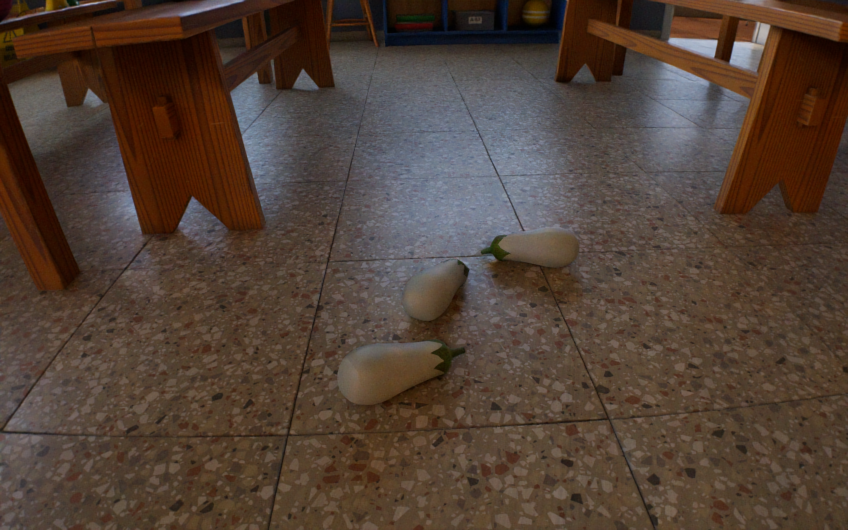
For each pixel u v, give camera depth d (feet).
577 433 1.905
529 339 2.387
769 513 1.556
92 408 2.024
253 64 4.576
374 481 1.744
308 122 5.696
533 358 2.274
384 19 10.434
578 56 7.194
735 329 2.409
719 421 1.919
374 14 11.414
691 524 1.552
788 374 2.122
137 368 2.243
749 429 1.873
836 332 2.350
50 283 2.771
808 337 2.330
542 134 5.151
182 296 2.742
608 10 6.841
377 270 2.941
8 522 1.532
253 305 2.661
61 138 5.615
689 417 1.946
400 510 1.646
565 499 1.664
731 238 3.209
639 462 1.778
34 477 1.708
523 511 1.632
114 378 2.184
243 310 2.624
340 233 3.350
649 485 1.692
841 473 1.654
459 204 3.713
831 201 3.715
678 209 3.591
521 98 6.513
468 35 10.780
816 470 1.680
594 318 2.518
